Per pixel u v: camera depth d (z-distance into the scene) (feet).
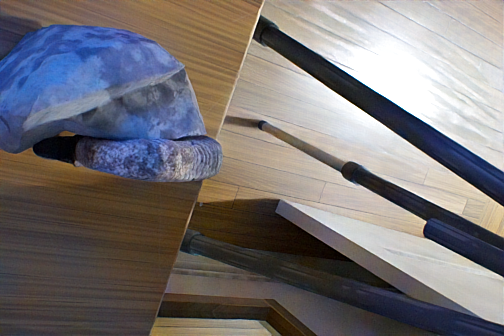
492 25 5.459
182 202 1.174
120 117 0.802
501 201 1.622
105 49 0.771
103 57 0.765
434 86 5.258
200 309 3.134
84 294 1.113
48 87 0.707
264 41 2.390
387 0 4.647
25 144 0.798
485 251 1.752
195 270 3.776
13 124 0.732
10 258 1.013
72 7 0.948
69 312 1.106
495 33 5.518
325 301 4.139
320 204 4.898
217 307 3.196
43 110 0.703
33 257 1.035
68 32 0.816
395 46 4.844
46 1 0.924
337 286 1.942
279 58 4.234
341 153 4.860
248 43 1.153
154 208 1.143
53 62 0.736
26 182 0.990
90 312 1.132
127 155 0.782
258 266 2.201
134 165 0.782
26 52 0.821
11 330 1.053
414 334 4.099
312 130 4.610
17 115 0.711
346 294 1.912
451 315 1.671
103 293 1.135
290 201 4.632
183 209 1.181
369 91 1.991
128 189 1.100
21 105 0.718
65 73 0.727
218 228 4.379
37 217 1.018
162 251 1.182
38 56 0.779
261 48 4.124
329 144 4.755
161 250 1.180
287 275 2.097
